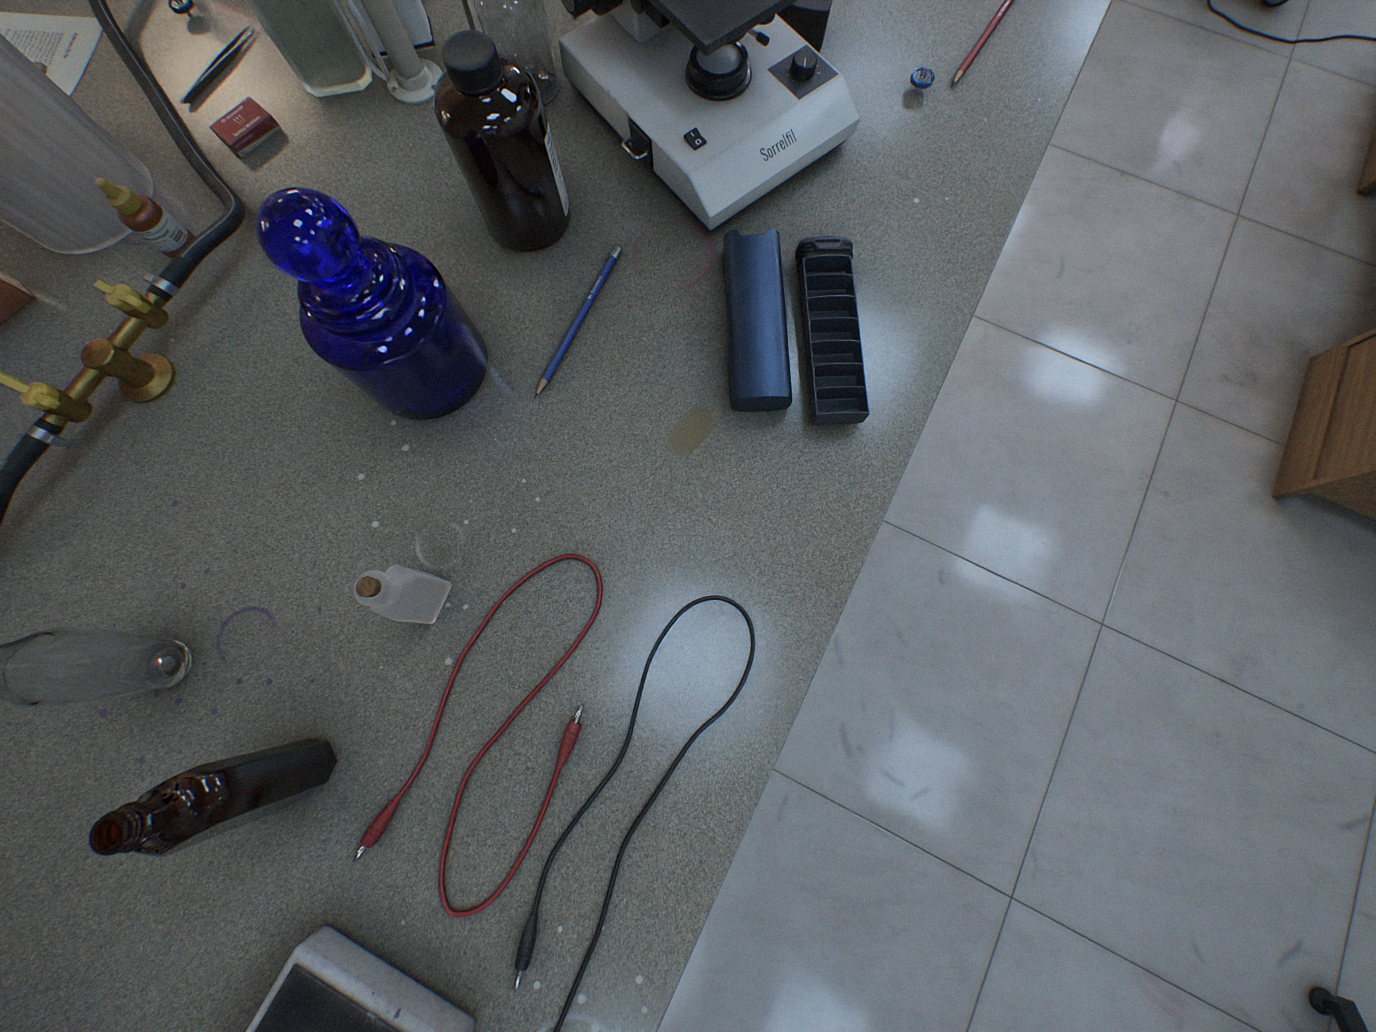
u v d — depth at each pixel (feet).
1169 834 3.938
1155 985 3.724
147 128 2.016
